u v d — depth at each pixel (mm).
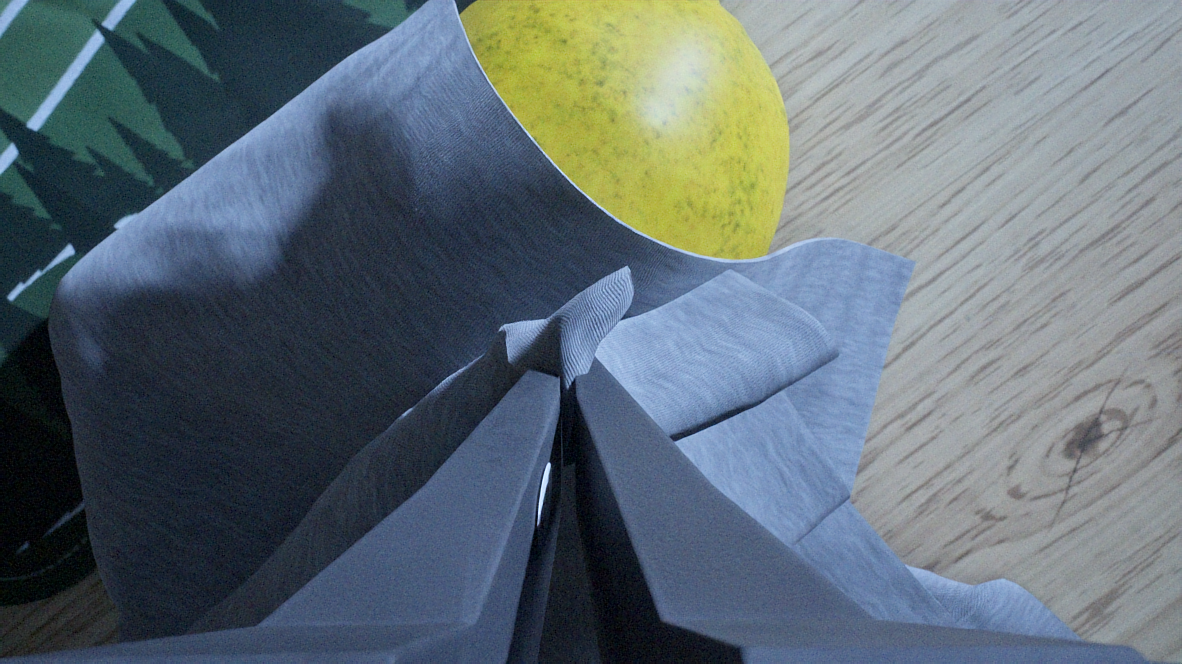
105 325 187
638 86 145
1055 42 214
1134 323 218
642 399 130
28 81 208
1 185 209
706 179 149
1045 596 222
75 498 213
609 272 141
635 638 85
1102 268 217
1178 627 223
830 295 199
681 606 74
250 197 174
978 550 221
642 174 144
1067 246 217
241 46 208
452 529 84
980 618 216
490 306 146
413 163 147
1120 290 218
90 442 198
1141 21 214
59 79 208
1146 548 221
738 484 191
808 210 215
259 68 208
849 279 201
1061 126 215
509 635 88
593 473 102
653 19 151
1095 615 222
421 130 148
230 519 206
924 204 216
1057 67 214
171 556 207
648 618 78
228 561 208
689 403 130
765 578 77
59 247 210
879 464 219
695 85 149
